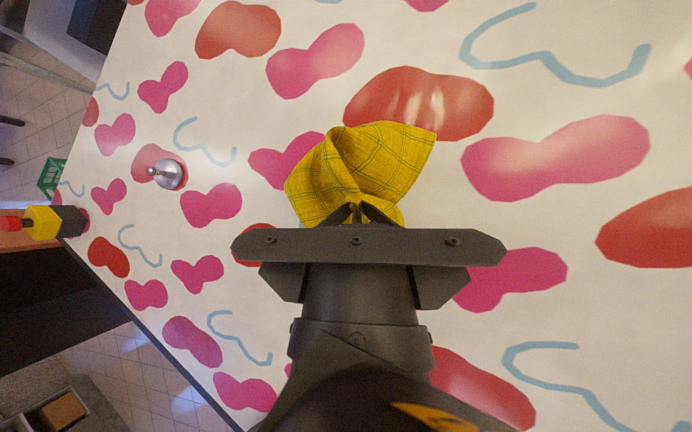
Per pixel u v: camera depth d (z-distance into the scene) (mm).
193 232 298
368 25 197
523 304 175
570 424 172
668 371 150
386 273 82
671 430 152
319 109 220
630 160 147
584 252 159
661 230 145
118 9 909
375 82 199
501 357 184
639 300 152
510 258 175
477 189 179
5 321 744
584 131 154
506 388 185
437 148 186
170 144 298
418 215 196
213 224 284
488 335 186
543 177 164
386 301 73
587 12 148
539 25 157
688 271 143
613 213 152
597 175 153
